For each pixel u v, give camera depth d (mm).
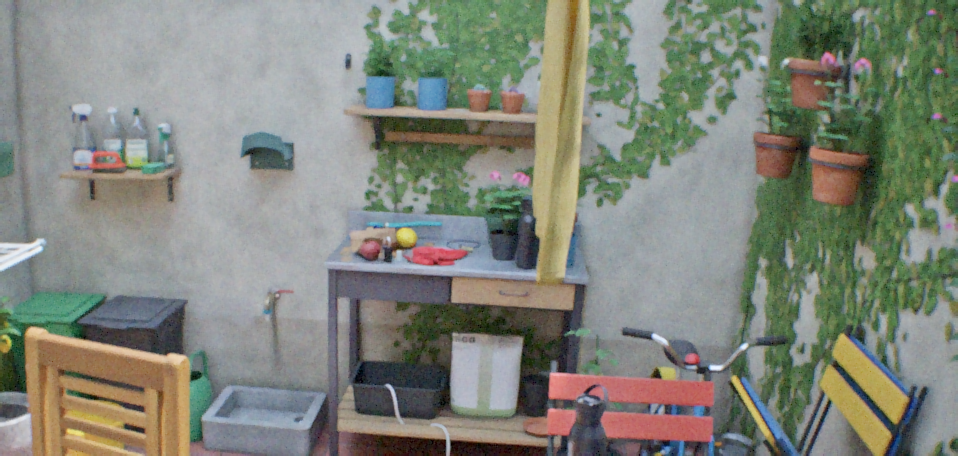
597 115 3040
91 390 1605
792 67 2154
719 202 3101
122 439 1601
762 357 2885
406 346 3431
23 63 3178
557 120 1632
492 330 3365
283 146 3169
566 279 2800
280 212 3293
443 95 2942
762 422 1811
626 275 3237
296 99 3134
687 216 3134
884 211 1914
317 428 3376
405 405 3159
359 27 3019
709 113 2993
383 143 3154
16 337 3181
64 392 1650
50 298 3352
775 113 2453
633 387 2085
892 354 1851
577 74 1458
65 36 3125
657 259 3203
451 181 3179
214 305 3456
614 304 3282
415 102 3089
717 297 3228
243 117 3177
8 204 3255
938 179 1634
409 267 2842
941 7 1582
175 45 3103
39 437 1666
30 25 3120
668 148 3050
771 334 2787
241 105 3161
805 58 2492
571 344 2892
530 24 2948
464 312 3351
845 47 2153
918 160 1726
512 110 2941
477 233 3224
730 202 3097
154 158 3266
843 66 2188
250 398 3539
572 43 1492
